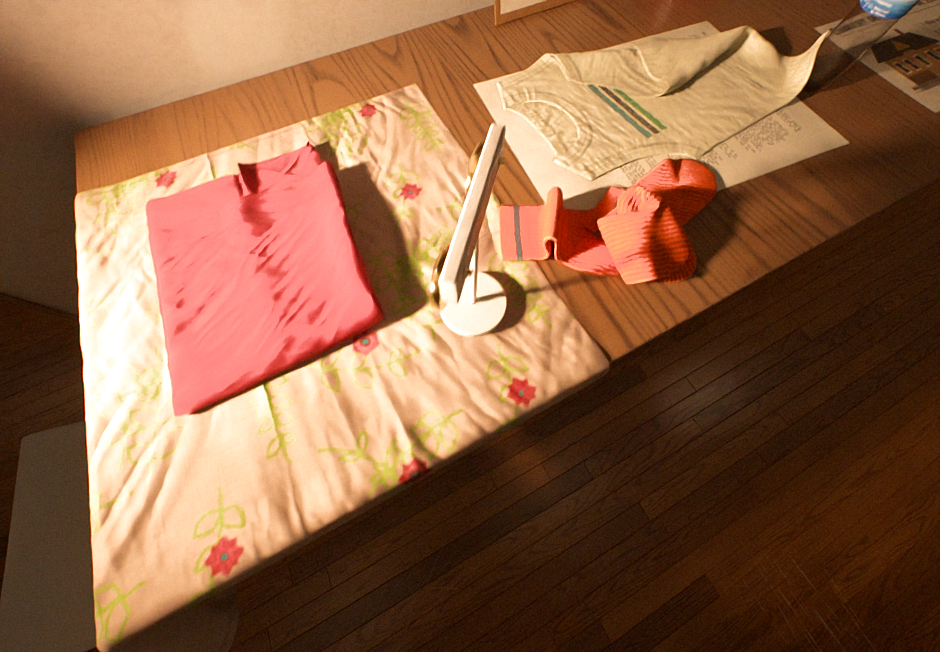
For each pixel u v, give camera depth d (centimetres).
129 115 41.4
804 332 109.4
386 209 35.3
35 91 37.2
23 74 35.7
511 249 32.7
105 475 25.4
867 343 107.8
